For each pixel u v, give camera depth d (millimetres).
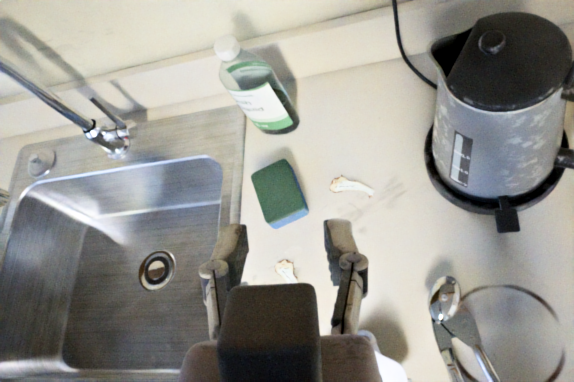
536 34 448
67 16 709
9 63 663
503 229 563
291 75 803
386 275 630
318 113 768
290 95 802
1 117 945
